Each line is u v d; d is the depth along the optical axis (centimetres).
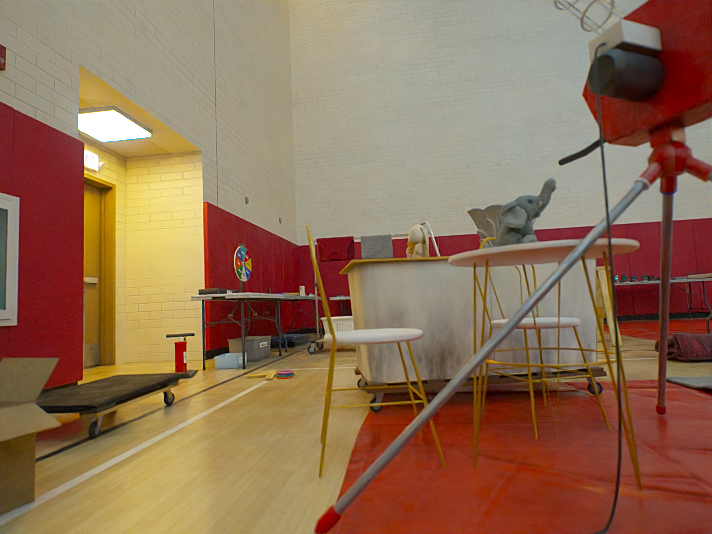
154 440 192.1
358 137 940.8
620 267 843.7
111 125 432.6
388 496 124.9
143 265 527.8
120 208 526.9
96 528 114.5
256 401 263.6
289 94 950.2
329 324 148.5
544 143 887.6
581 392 245.0
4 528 117.0
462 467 143.8
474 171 901.8
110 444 189.4
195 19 533.4
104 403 200.0
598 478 130.1
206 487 137.8
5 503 126.5
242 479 142.9
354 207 929.5
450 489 127.5
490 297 230.2
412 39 942.4
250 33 726.1
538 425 186.4
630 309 835.2
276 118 843.9
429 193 910.6
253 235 668.7
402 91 936.0
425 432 184.3
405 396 256.9
